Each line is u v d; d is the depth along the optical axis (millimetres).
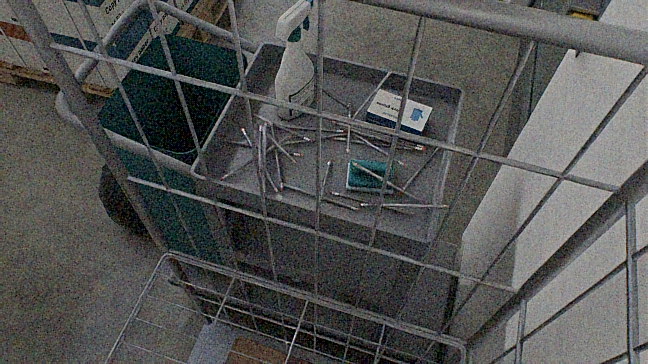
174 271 1203
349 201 1039
